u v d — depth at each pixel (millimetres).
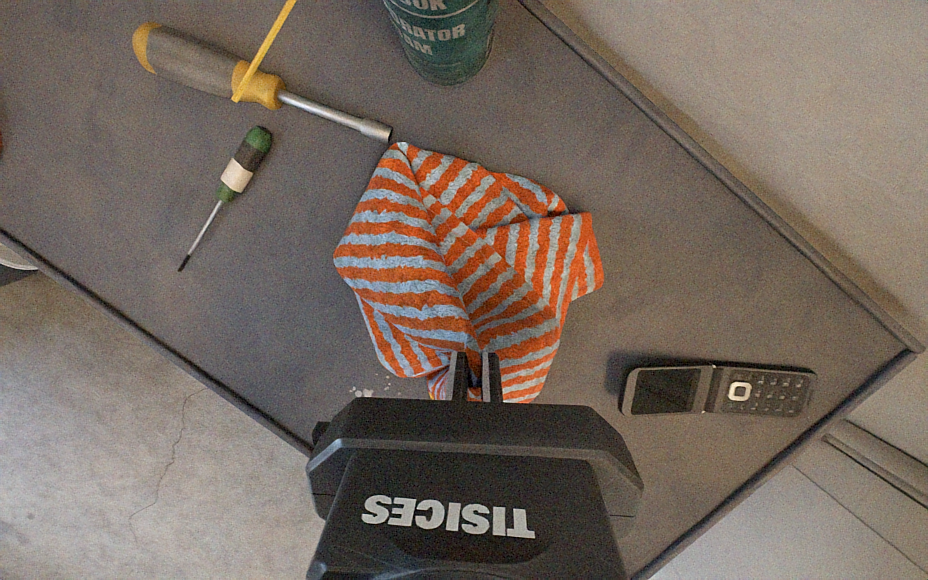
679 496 356
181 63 268
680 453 346
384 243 242
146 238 331
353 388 351
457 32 200
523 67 284
